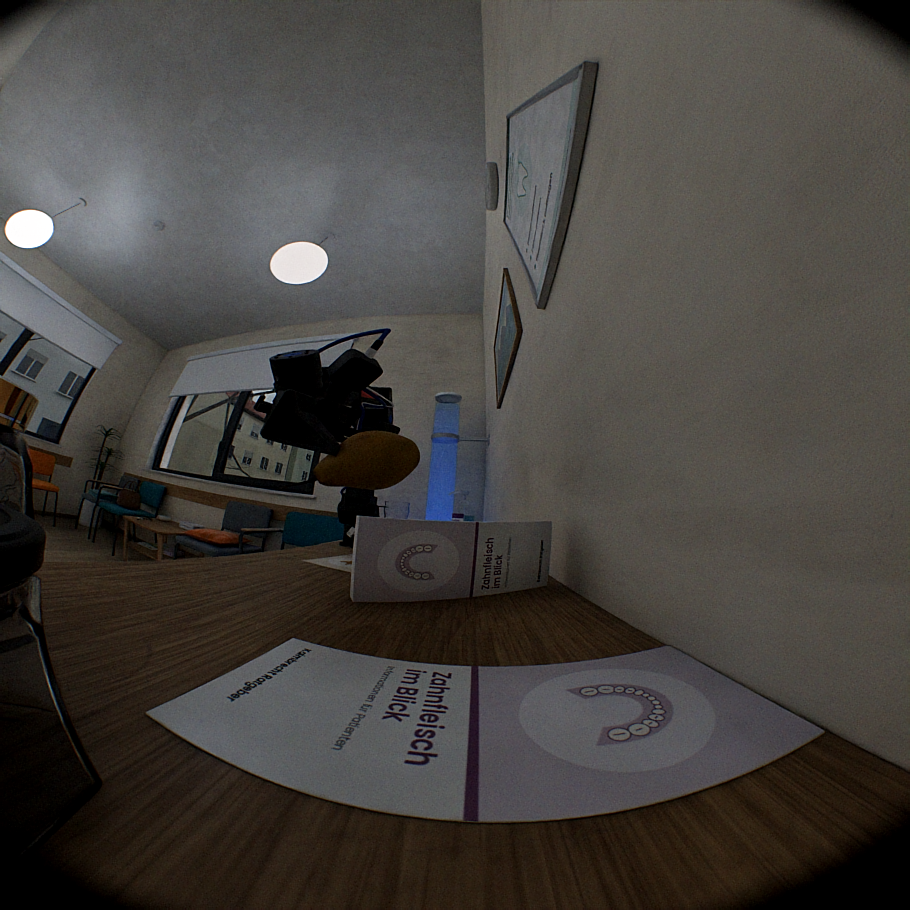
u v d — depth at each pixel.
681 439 0.130
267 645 0.090
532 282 0.434
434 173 0.916
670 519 0.130
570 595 0.219
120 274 1.216
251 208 1.029
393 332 2.332
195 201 0.804
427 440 1.878
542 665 0.088
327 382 0.364
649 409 0.165
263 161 0.650
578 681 0.067
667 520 0.132
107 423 1.956
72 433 1.473
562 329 0.341
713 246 0.067
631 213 0.115
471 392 2.008
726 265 0.066
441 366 2.126
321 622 0.139
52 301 0.837
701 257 0.079
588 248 0.206
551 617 0.164
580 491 0.284
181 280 1.585
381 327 2.375
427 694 0.066
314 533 1.552
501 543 0.266
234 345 2.533
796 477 0.051
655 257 0.117
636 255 0.136
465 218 1.299
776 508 0.058
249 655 0.074
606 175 0.111
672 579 0.109
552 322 0.382
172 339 2.516
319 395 0.303
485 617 0.174
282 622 0.125
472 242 1.526
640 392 0.176
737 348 0.080
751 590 0.054
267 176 0.782
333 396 0.303
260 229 1.252
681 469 0.128
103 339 1.653
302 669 0.073
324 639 0.113
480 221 1.317
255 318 2.369
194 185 0.663
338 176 0.895
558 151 0.142
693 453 0.118
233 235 1.245
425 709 0.054
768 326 0.058
